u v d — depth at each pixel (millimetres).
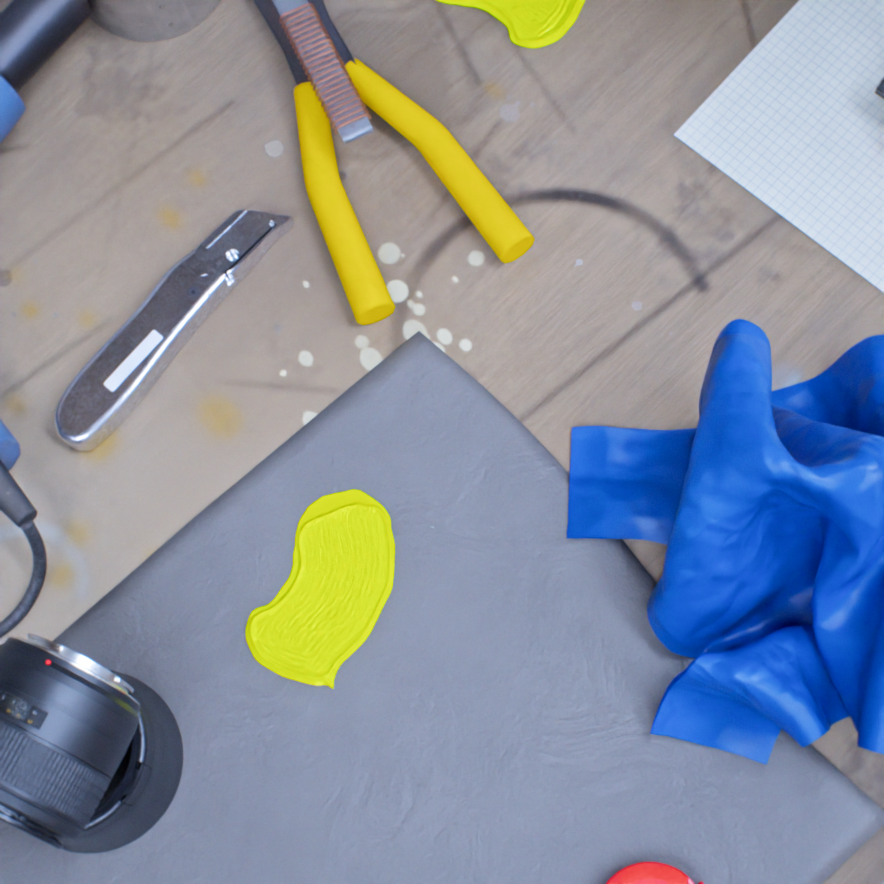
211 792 823
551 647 827
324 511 857
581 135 906
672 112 904
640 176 895
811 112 895
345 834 811
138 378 871
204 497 868
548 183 900
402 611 839
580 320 876
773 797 796
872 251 869
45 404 892
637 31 920
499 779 811
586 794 805
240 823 817
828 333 860
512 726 818
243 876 810
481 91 919
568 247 888
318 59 893
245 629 844
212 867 812
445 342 879
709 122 899
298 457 868
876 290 864
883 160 883
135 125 934
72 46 953
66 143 935
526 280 885
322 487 862
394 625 838
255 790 821
